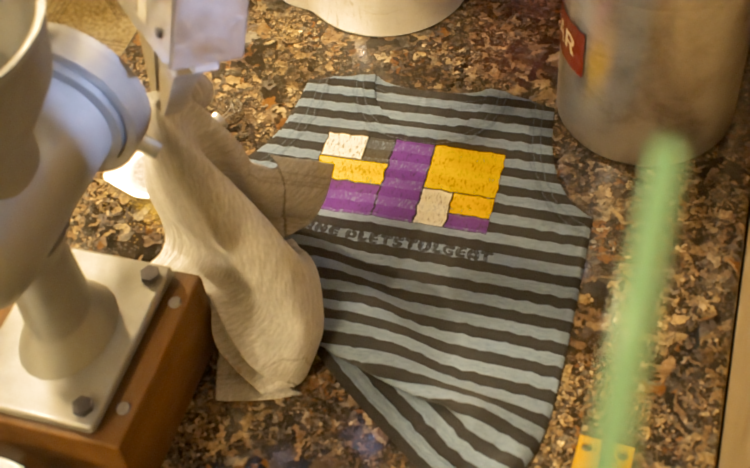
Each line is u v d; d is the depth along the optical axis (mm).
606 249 837
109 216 894
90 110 643
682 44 787
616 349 123
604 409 118
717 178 871
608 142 874
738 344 748
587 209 862
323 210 877
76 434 691
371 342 781
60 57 632
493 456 735
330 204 881
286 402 777
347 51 992
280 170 809
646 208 135
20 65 526
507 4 1015
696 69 807
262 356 772
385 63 979
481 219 861
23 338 712
